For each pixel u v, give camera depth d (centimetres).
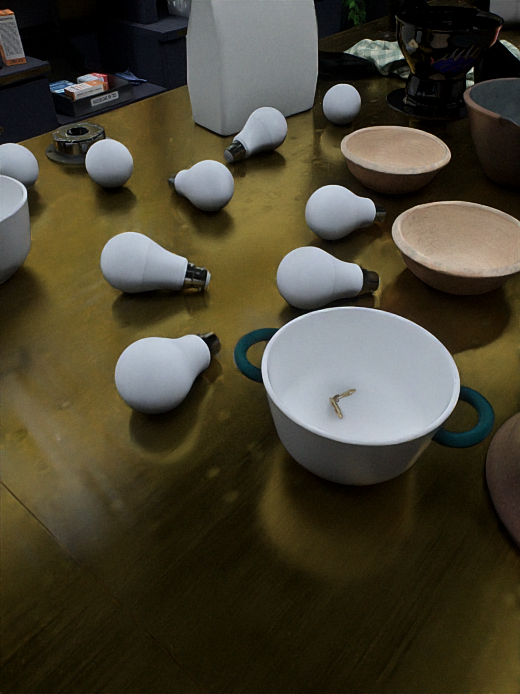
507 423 42.8
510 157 68.7
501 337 52.1
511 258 57.0
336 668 31.3
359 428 43.0
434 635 32.6
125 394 42.1
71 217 69.1
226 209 70.4
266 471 41.1
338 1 282.3
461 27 86.0
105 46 235.8
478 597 34.2
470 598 34.2
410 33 78.1
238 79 82.8
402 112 84.7
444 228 61.7
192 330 53.0
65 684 30.8
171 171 78.6
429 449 42.5
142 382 41.2
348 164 71.7
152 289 56.0
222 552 36.5
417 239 60.8
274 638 32.5
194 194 66.6
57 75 221.9
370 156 77.0
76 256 62.6
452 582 34.9
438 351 39.0
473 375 48.4
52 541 37.1
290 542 37.0
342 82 107.1
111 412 45.4
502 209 70.1
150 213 69.7
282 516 38.4
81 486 40.2
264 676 31.0
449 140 86.2
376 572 35.4
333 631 32.8
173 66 222.6
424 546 36.7
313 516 38.4
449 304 55.8
